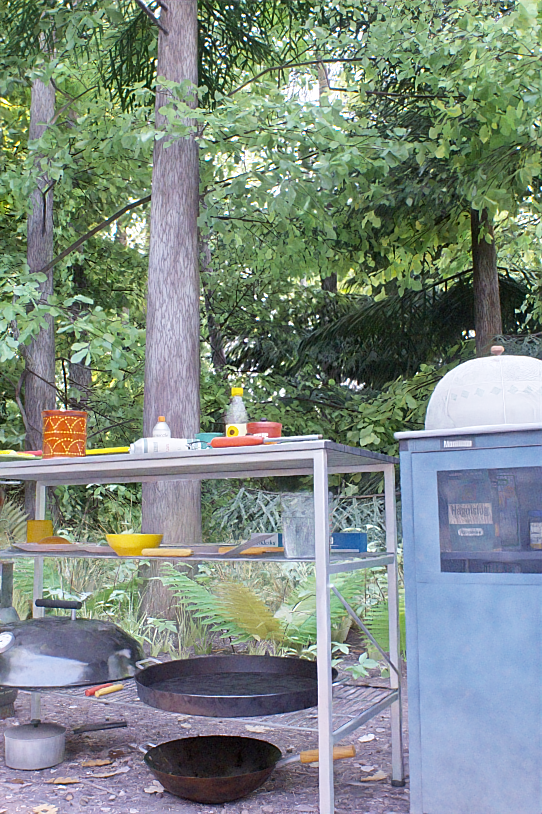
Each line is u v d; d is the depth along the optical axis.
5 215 8.053
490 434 1.419
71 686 1.773
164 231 4.402
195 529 4.198
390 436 7.309
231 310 9.152
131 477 2.228
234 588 3.287
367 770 1.851
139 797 1.673
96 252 9.063
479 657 1.368
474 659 1.372
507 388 1.487
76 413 1.912
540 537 1.347
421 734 1.403
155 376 4.259
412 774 1.404
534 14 3.543
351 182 5.369
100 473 2.107
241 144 4.767
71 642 1.854
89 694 1.703
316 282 8.986
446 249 7.188
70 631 1.891
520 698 1.325
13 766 1.872
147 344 4.371
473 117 4.752
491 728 1.343
